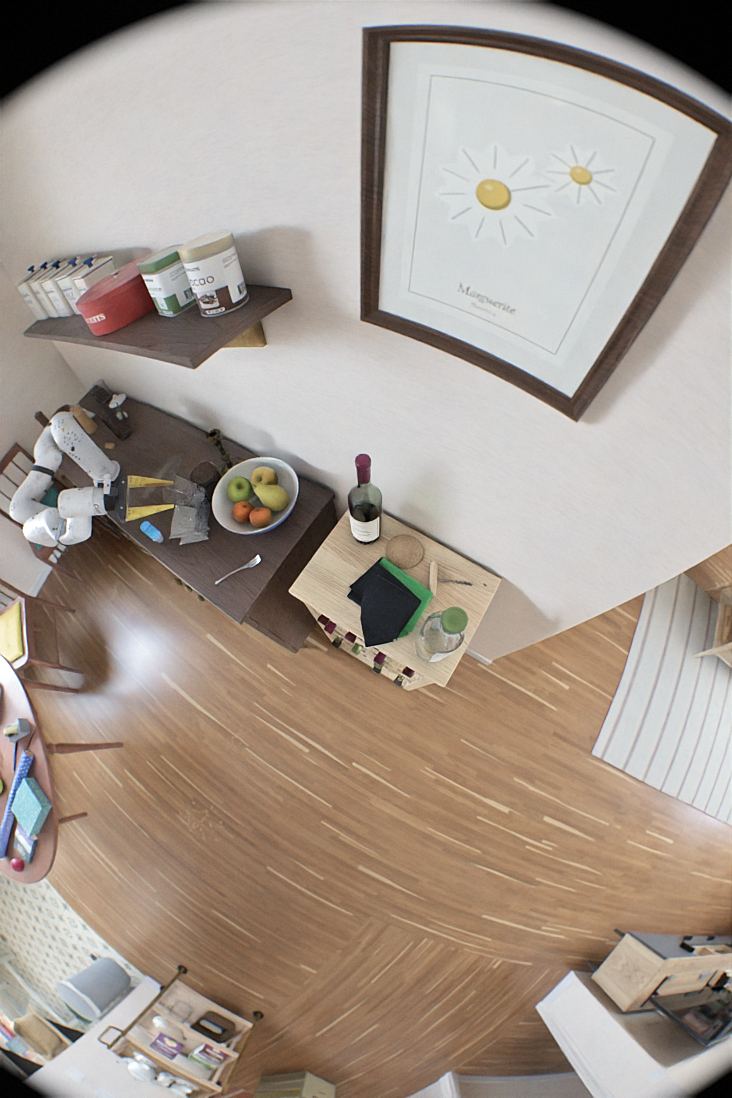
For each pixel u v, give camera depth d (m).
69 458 1.111
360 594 0.845
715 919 0.829
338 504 1.076
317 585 0.866
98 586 1.820
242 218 0.318
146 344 0.401
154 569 1.848
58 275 0.406
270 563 0.920
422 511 0.840
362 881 1.297
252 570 0.914
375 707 1.593
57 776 1.406
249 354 0.637
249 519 0.918
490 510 0.683
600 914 1.102
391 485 0.817
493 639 1.314
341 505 1.070
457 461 0.617
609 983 0.689
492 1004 0.918
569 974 0.939
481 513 0.709
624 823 1.304
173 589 1.804
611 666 1.612
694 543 0.398
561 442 0.440
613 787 1.388
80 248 0.424
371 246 0.302
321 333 0.501
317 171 0.222
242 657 1.678
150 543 0.952
